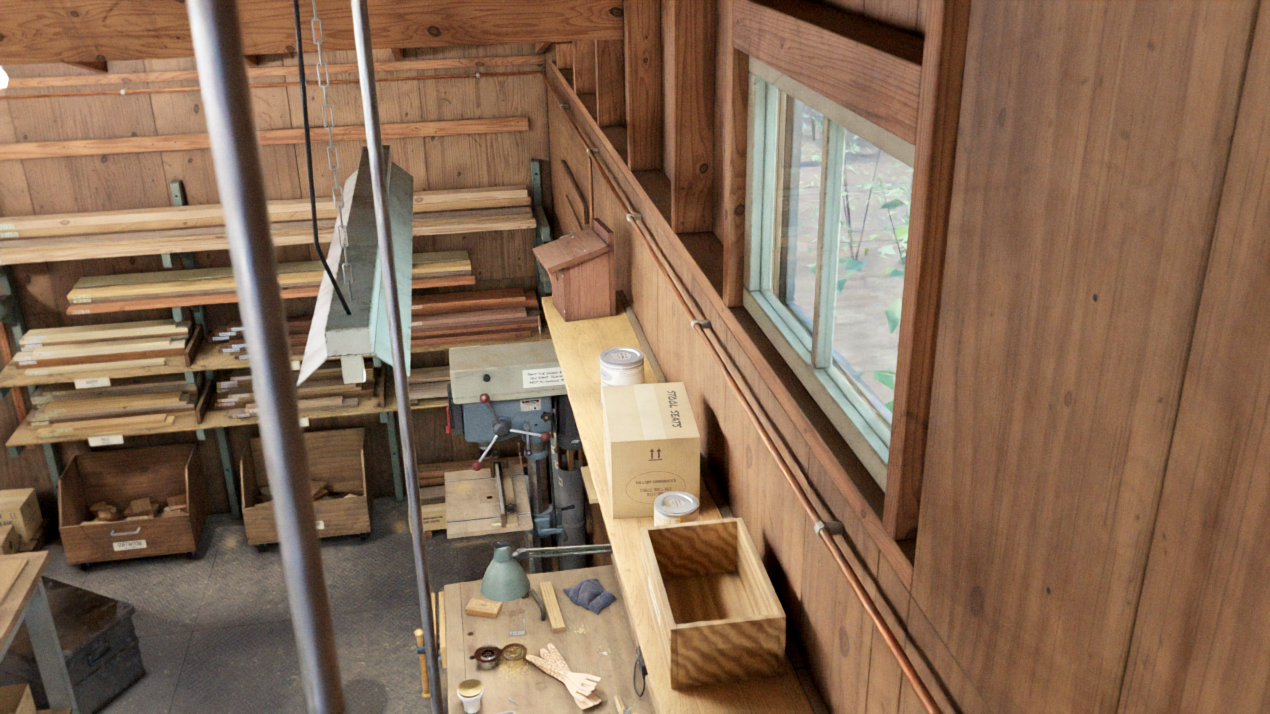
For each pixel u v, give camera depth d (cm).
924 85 120.2
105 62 495.1
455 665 343.5
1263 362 72.9
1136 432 87.5
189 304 501.8
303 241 498.7
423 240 553.9
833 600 166.6
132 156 513.5
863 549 151.7
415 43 297.1
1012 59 101.4
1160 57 80.7
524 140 543.2
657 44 303.3
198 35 28.6
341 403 536.6
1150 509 86.5
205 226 514.2
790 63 165.0
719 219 254.9
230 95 29.1
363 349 167.3
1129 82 84.5
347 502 549.6
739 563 203.3
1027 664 108.4
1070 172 93.6
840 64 144.7
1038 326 100.9
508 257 565.3
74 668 438.9
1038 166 98.6
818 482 168.9
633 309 331.3
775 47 171.6
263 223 30.8
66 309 535.7
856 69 139.3
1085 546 96.3
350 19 291.8
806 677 180.6
